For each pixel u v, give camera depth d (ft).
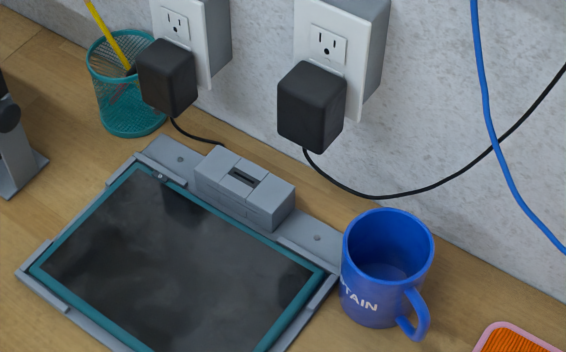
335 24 1.937
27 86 2.982
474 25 1.778
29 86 2.982
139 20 2.755
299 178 2.713
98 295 2.332
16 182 2.612
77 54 3.100
